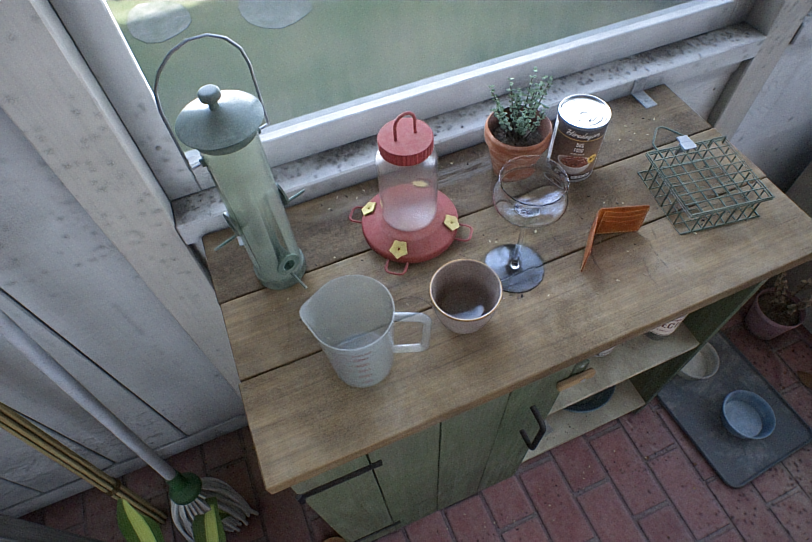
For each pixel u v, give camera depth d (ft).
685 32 3.192
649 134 2.930
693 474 4.434
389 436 2.083
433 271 2.494
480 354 2.256
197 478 3.827
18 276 2.538
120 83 2.113
